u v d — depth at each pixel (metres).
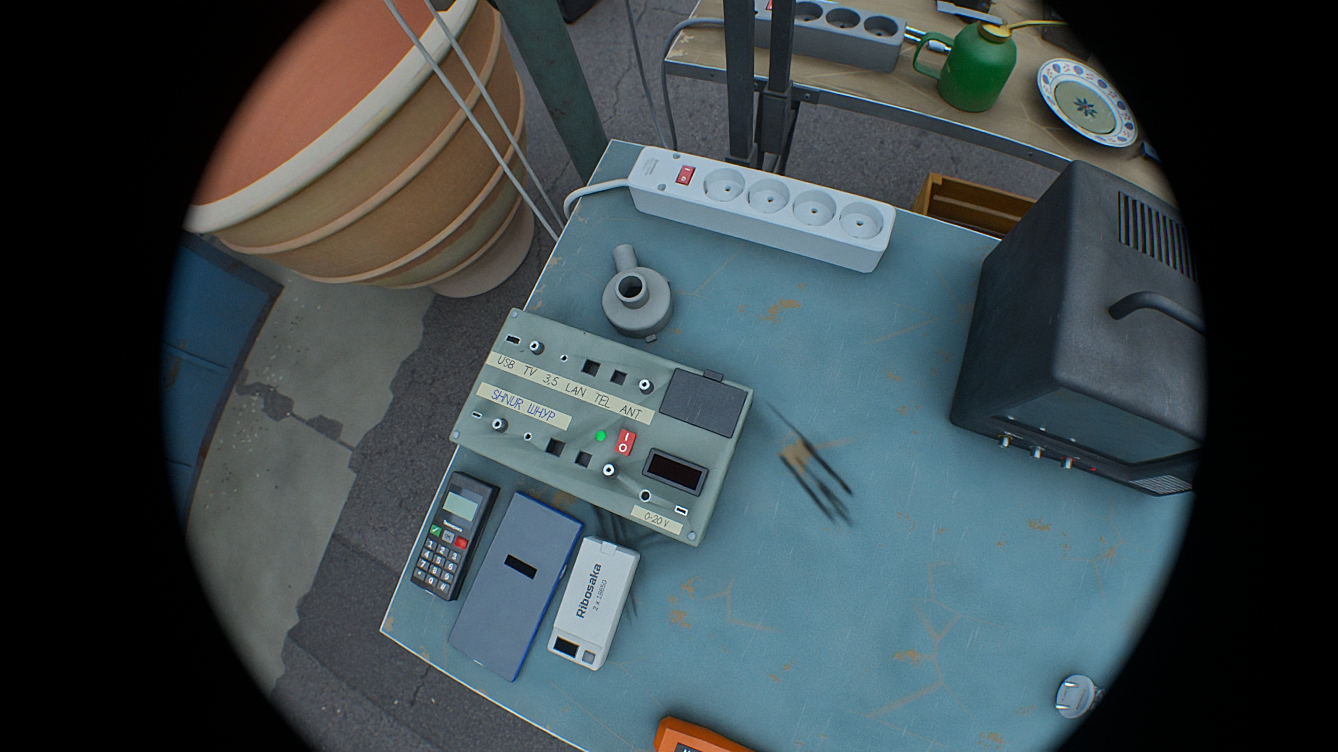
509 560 0.383
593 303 0.450
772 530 0.374
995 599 0.337
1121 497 0.342
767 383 0.407
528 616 0.369
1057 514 0.347
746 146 0.451
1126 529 0.335
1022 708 0.310
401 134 0.660
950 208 1.162
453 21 0.627
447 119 0.715
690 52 0.528
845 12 0.476
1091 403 0.249
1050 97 0.438
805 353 0.411
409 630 0.385
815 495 0.376
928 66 0.484
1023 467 0.361
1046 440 0.324
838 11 0.476
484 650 0.365
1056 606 0.328
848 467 0.380
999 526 0.352
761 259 0.441
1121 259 0.246
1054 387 0.243
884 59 0.471
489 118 0.808
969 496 0.361
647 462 0.350
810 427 0.393
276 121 0.960
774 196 0.431
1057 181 0.287
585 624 0.347
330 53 0.974
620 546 0.374
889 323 0.409
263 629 1.138
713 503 0.341
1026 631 0.327
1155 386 0.224
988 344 0.337
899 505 0.367
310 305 1.417
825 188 0.408
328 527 1.199
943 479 0.368
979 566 0.346
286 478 1.257
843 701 0.332
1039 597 0.332
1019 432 0.328
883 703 0.328
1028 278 0.299
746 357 0.416
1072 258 0.251
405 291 1.376
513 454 0.368
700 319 0.432
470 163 0.814
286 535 1.208
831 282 0.426
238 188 0.871
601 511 0.395
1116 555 0.330
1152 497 0.337
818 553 0.365
